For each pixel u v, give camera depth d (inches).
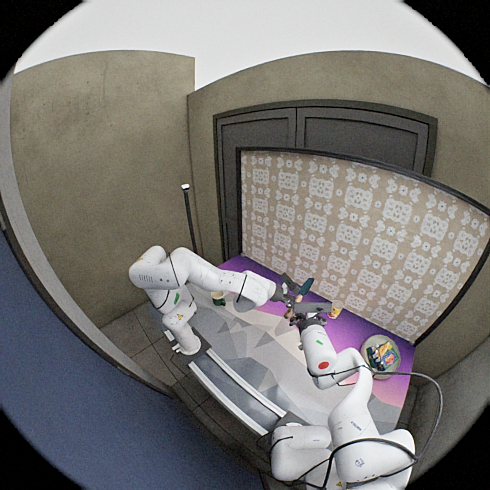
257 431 17.09
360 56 16.76
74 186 41.53
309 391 23.43
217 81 45.29
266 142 45.56
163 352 60.74
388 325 30.92
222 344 33.61
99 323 64.23
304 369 27.64
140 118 49.73
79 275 52.38
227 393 24.22
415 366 32.65
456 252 15.40
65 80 18.33
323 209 34.93
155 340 65.35
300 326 18.32
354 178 27.24
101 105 35.41
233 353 31.77
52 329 9.19
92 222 52.05
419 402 23.89
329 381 11.64
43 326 7.86
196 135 66.07
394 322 29.45
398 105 18.52
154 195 69.88
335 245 36.10
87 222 50.32
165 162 67.31
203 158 69.51
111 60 26.28
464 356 15.88
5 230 5.43
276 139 42.99
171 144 65.45
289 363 29.20
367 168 24.54
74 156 37.10
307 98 31.93
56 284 14.88
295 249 45.11
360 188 27.19
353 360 11.45
